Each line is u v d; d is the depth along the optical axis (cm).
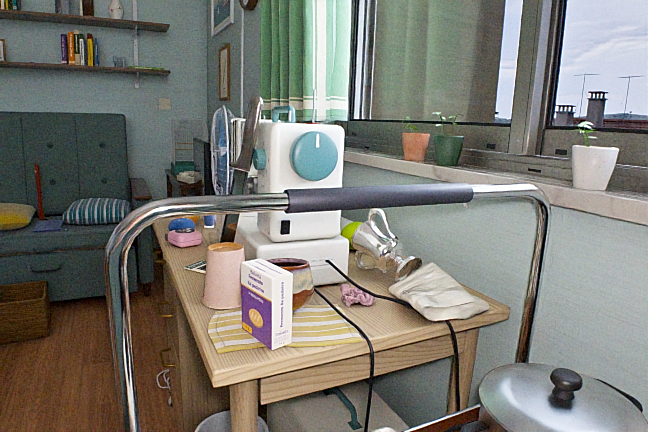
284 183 69.7
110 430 139.8
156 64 292.4
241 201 40.1
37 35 258.3
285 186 69.9
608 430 40.3
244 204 40.2
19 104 261.8
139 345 194.9
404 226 105.7
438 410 97.6
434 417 99.0
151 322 217.7
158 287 263.3
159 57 292.3
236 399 55.9
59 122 250.8
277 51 125.1
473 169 84.5
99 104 282.1
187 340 109.8
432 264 75.3
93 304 234.7
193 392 113.5
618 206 55.8
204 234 109.0
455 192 51.0
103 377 168.9
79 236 219.3
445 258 92.9
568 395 44.7
